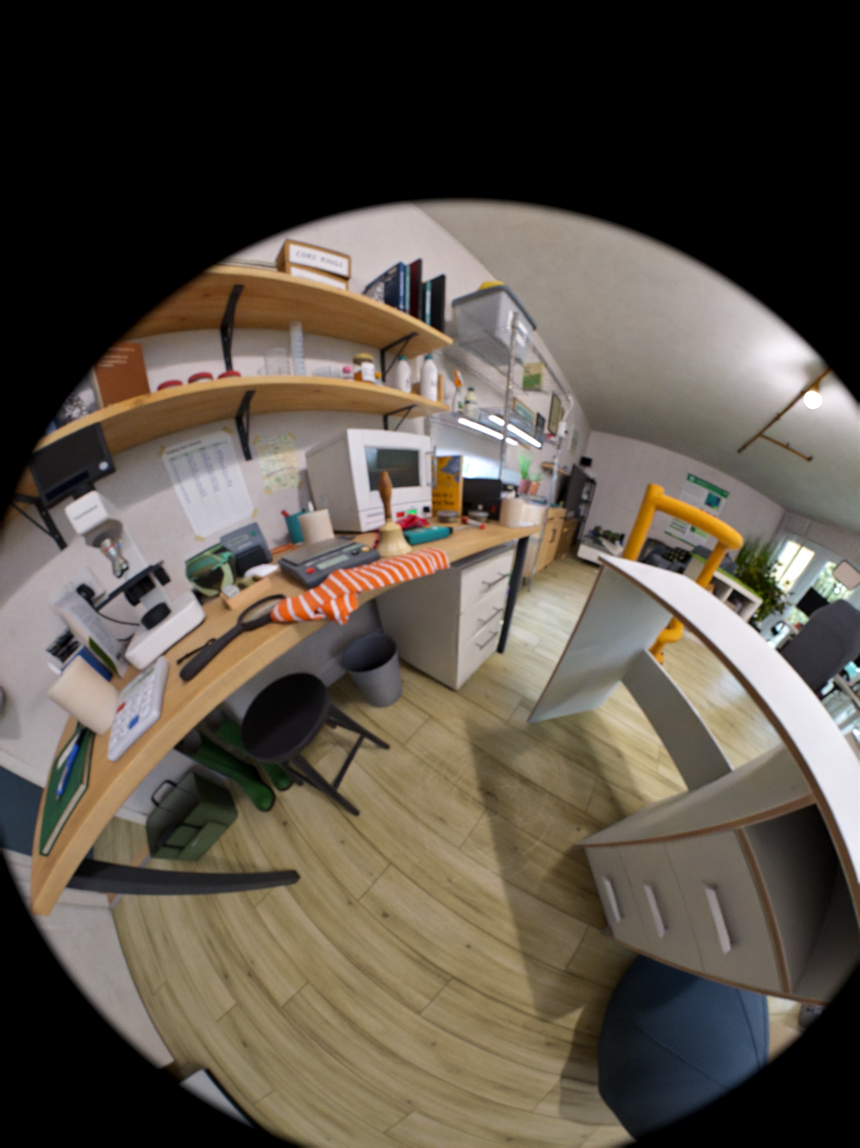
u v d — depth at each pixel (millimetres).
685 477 1817
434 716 1013
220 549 265
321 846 612
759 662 204
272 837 593
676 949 174
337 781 614
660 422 1105
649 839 340
